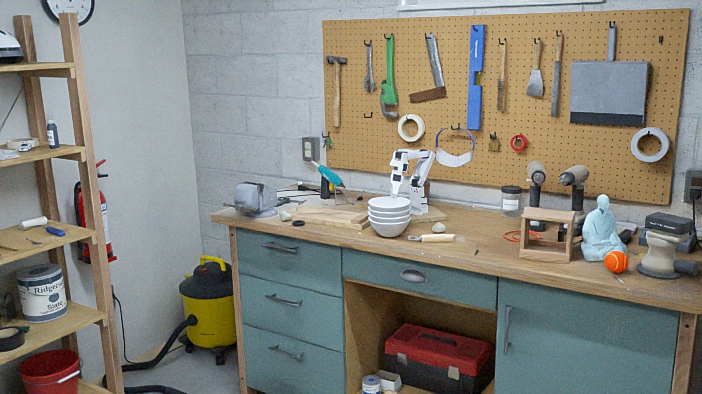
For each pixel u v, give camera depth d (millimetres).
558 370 1965
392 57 2591
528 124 2378
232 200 3337
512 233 2231
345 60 2700
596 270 1876
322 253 2369
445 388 2506
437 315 2786
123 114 2996
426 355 2514
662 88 2109
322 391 2529
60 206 2770
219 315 3106
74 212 2833
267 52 2993
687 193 2110
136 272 3172
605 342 1865
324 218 2394
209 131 3320
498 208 2543
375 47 2652
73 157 2448
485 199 2563
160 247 3287
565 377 1958
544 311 1946
